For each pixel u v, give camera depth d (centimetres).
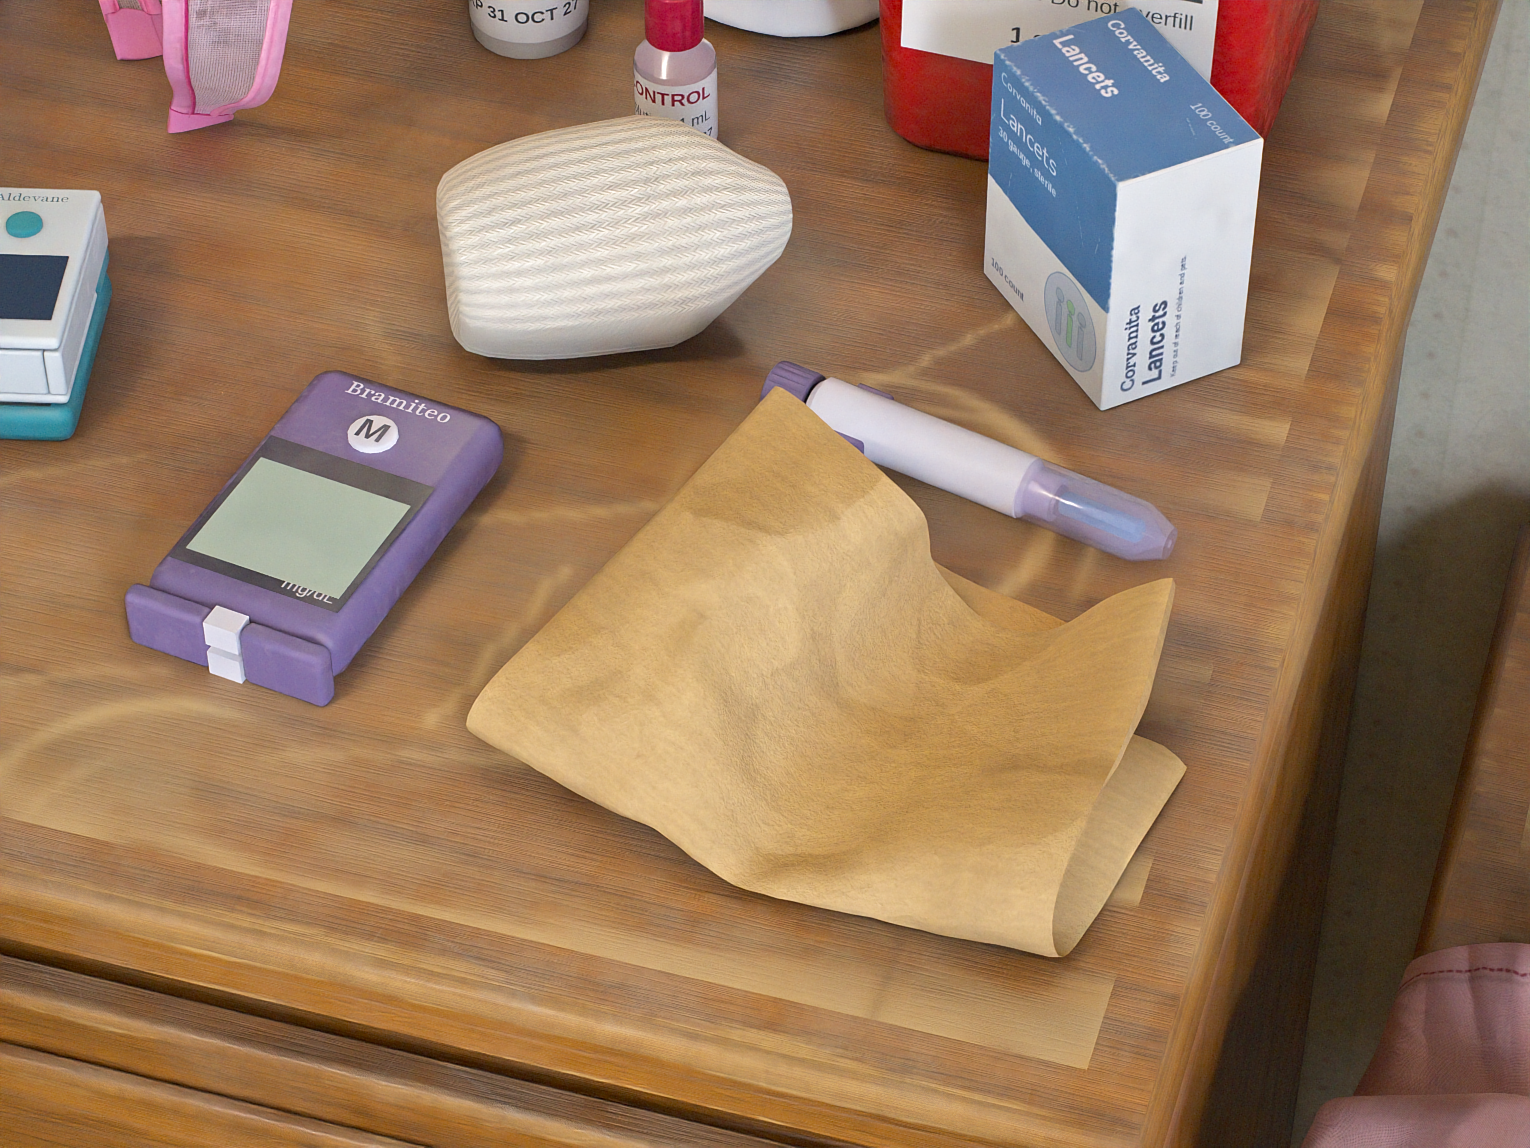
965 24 99.8
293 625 89.4
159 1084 89.2
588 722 86.4
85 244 96.3
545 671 87.3
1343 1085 149.7
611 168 95.9
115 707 89.5
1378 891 142.1
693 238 95.0
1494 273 122.2
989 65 101.1
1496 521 128.8
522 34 106.5
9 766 88.2
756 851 85.8
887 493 88.2
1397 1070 107.5
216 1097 89.0
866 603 88.6
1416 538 130.4
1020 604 91.8
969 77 101.6
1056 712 87.0
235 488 92.4
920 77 102.1
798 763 87.5
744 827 85.9
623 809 86.1
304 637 89.2
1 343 93.7
